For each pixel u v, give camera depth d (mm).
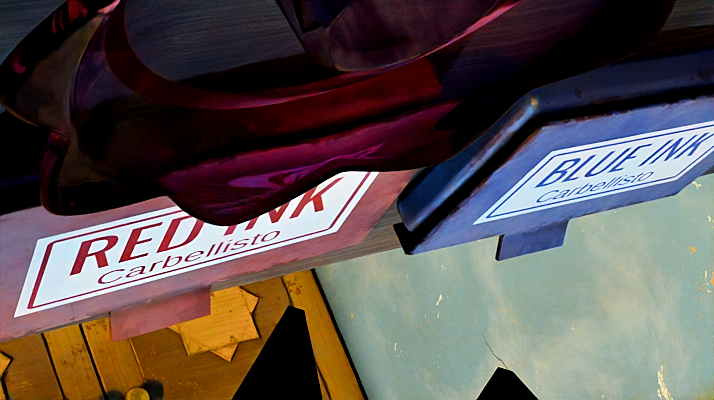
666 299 1356
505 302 1567
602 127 357
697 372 1338
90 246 291
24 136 271
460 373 1662
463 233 393
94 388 1691
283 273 417
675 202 1324
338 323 1876
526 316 1540
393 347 1774
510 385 130
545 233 431
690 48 381
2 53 242
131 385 1712
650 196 439
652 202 1350
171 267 322
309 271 1893
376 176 323
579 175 386
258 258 342
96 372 1709
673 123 378
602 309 1435
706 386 1332
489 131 357
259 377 112
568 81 351
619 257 1401
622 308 1410
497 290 1575
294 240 339
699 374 1337
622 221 1389
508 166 355
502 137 354
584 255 1444
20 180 266
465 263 1617
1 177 265
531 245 430
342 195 324
